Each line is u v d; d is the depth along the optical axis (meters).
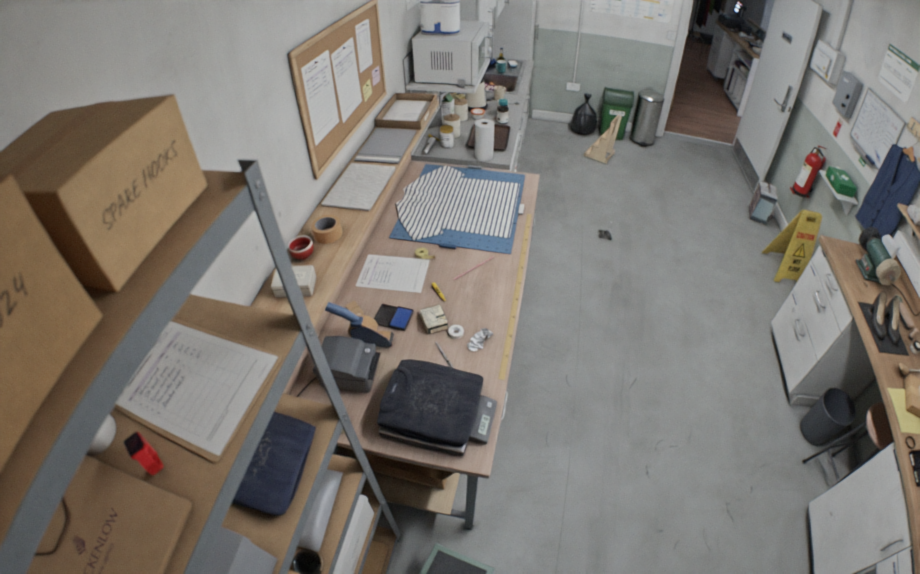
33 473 0.310
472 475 1.461
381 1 1.920
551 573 1.932
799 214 2.924
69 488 0.589
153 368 0.787
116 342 0.421
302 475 1.007
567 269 3.358
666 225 3.700
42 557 0.496
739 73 5.238
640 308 3.070
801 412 2.393
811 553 1.778
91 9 0.611
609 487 2.219
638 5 3.876
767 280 3.212
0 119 0.500
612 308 3.081
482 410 1.562
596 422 2.494
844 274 1.999
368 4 1.757
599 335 2.925
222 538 0.717
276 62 1.262
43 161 0.422
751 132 4.129
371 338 1.773
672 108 5.341
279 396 0.796
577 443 2.412
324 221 1.584
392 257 2.170
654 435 2.407
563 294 3.187
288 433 1.048
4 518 0.273
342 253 1.511
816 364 2.165
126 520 0.565
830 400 2.222
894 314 1.709
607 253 3.469
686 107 5.453
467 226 2.298
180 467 0.654
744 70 5.147
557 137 4.770
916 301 1.794
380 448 1.510
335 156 1.760
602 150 4.325
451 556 1.789
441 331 1.857
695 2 7.643
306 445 1.027
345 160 1.898
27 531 0.289
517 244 2.208
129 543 0.540
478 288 2.015
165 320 0.490
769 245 3.327
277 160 1.389
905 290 1.891
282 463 0.992
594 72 4.524
